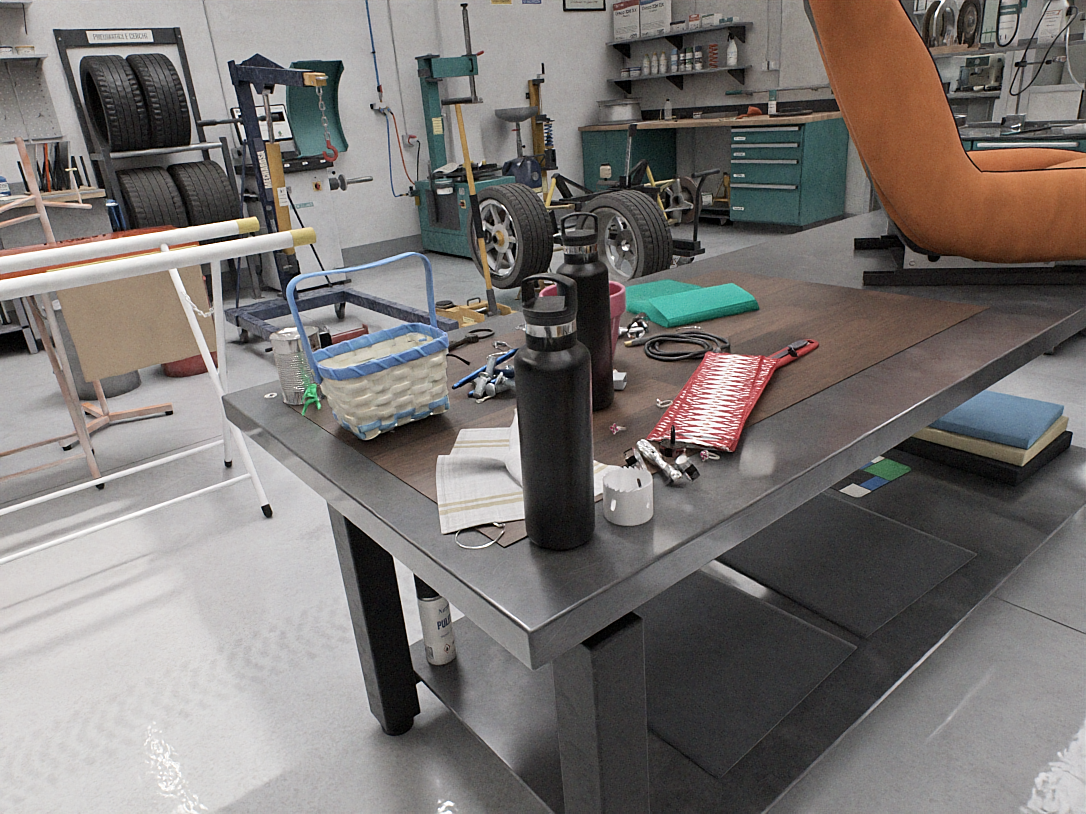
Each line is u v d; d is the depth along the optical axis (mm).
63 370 2755
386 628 1459
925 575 1675
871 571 1707
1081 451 2150
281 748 1555
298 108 5895
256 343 4437
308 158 5755
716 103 7098
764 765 1254
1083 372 3033
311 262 5588
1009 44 3269
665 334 1355
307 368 1188
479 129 6904
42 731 1655
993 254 1467
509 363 1314
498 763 1475
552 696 1437
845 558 1762
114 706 1709
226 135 5649
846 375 1134
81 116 5027
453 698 1453
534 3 6998
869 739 1456
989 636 1689
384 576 1426
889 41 1392
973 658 1631
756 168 6201
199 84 5454
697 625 1586
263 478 2743
